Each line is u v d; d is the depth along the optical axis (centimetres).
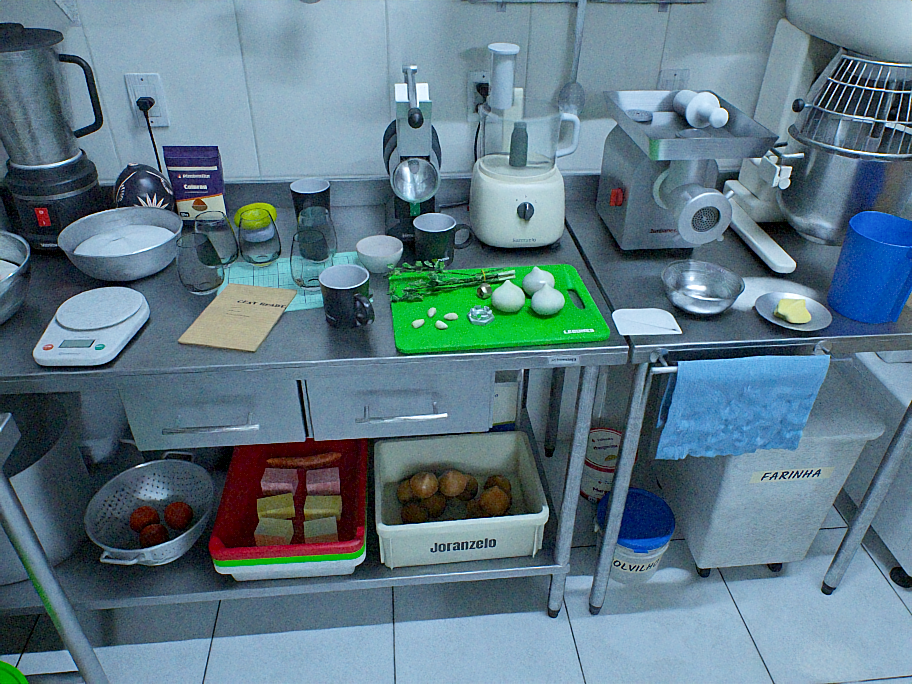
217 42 155.1
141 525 166.0
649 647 173.0
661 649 172.6
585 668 168.1
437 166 140.9
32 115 137.6
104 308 128.1
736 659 170.7
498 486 178.6
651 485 218.3
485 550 165.1
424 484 171.9
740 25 164.6
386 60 160.9
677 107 151.7
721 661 170.2
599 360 128.0
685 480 186.3
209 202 161.6
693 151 130.2
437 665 168.1
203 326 129.0
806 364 126.4
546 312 130.4
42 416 161.3
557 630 176.4
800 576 191.1
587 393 136.4
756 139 129.3
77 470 165.0
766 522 172.9
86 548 168.1
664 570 192.0
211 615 178.2
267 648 171.0
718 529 172.6
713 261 155.0
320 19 154.6
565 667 168.3
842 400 161.8
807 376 127.6
